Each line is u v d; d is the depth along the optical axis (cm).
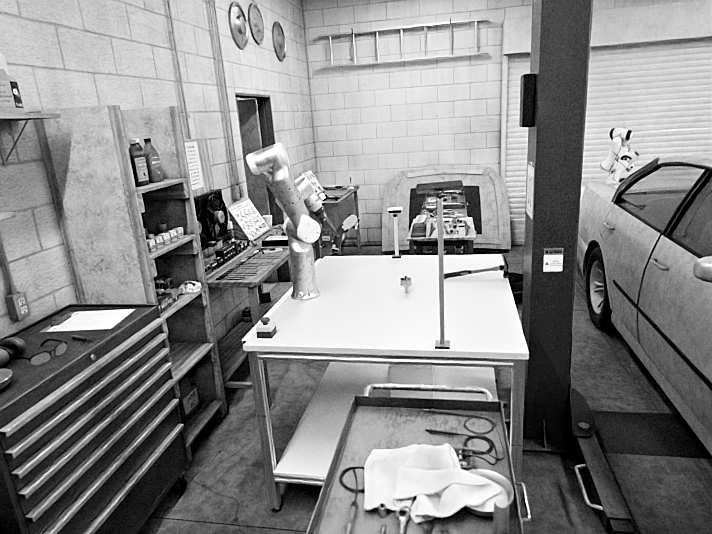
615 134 506.1
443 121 643.8
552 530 217.5
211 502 247.1
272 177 236.4
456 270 290.9
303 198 269.6
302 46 633.2
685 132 594.2
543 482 245.4
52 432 170.5
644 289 294.0
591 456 242.8
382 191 685.2
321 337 213.9
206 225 338.0
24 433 159.4
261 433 225.4
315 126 675.3
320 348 205.3
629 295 317.8
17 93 201.5
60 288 240.8
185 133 354.1
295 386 349.6
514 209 654.9
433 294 255.3
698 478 241.2
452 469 132.0
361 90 650.5
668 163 322.4
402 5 612.1
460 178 654.4
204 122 381.5
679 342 247.7
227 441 293.9
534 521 222.8
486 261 304.0
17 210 217.4
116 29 282.3
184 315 305.2
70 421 178.5
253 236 404.1
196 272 294.7
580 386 325.8
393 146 664.5
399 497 127.2
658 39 558.2
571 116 223.4
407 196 668.5
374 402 171.7
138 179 245.6
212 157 394.2
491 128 636.0
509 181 646.1
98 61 267.8
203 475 266.6
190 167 333.9
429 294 255.6
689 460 253.5
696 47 569.6
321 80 655.8
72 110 220.9
